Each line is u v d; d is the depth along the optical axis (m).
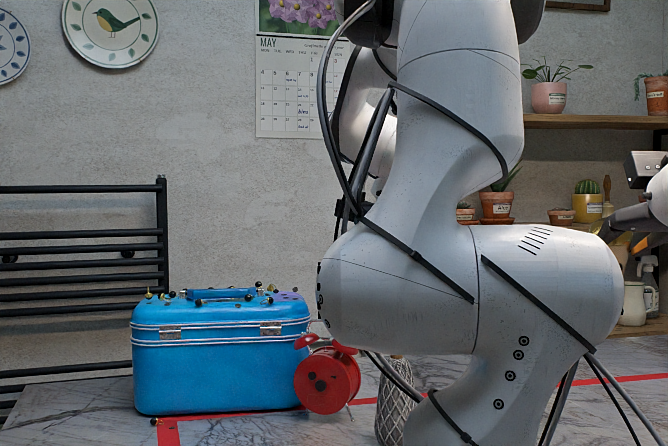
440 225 0.568
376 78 0.941
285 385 1.385
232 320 1.364
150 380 1.353
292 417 1.361
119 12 2.022
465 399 0.586
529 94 2.431
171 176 2.097
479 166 0.584
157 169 2.084
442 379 1.609
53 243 2.013
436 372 1.668
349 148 1.101
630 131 2.559
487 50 0.595
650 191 0.923
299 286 2.230
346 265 0.566
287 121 2.186
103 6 2.008
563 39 2.458
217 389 1.368
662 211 0.907
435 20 0.604
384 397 1.193
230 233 2.157
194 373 1.360
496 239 0.573
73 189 1.920
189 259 2.126
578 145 2.499
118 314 2.075
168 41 2.074
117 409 1.421
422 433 0.584
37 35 1.972
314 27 2.195
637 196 2.583
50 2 1.977
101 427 1.318
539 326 0.553
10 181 1.972
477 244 0.569
